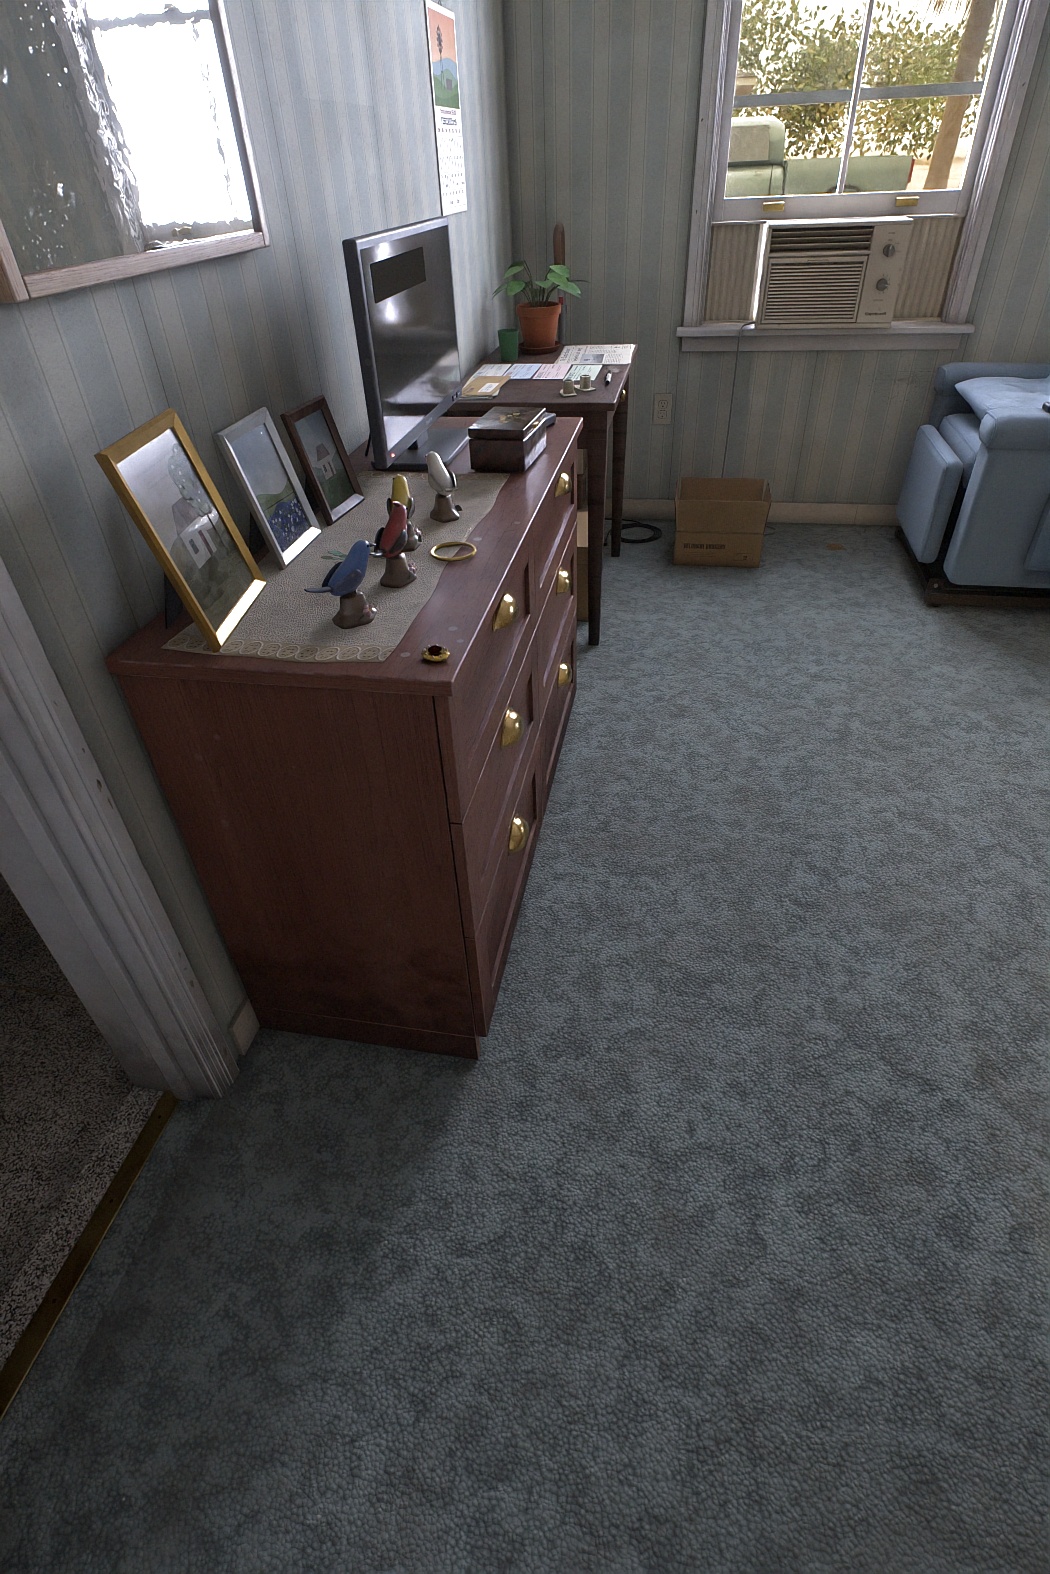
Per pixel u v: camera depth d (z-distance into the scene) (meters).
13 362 0.855
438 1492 0.977
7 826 1.031
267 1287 1.165
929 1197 1.225
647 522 3.500
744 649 2.582
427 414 1.620
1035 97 2.493
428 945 1.266
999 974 1.544
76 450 0.955
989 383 2.719
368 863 1.172
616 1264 1.170
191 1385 1.074
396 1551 0.936
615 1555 0.926
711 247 2.933
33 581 0.908
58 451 0.928
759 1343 1.085
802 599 2.847
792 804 1.967
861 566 3.047
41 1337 1.122
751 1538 0.932
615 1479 0.979
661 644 2.631
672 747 2.176
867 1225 1.197
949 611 2.730
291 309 1.426
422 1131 1.343
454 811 1.076
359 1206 1.250
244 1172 1.301
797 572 3.028
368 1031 1.456
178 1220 1.245
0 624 0.856
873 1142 1.296
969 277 2.789
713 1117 1.341
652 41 2.579
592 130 2.747
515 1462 0.996
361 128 1.642
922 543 2.726
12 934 1.735
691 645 2.617
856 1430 1.007
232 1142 1.342
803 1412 1.023
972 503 2.481
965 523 2.524
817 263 2.788
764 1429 1.011
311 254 1.481
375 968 1.331
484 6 2.396
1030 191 2.631
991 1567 0.904
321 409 1.341
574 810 1.984
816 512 3.378
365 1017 1.429
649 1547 0.930
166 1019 1.263
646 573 3.078
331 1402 1.053
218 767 1.107
